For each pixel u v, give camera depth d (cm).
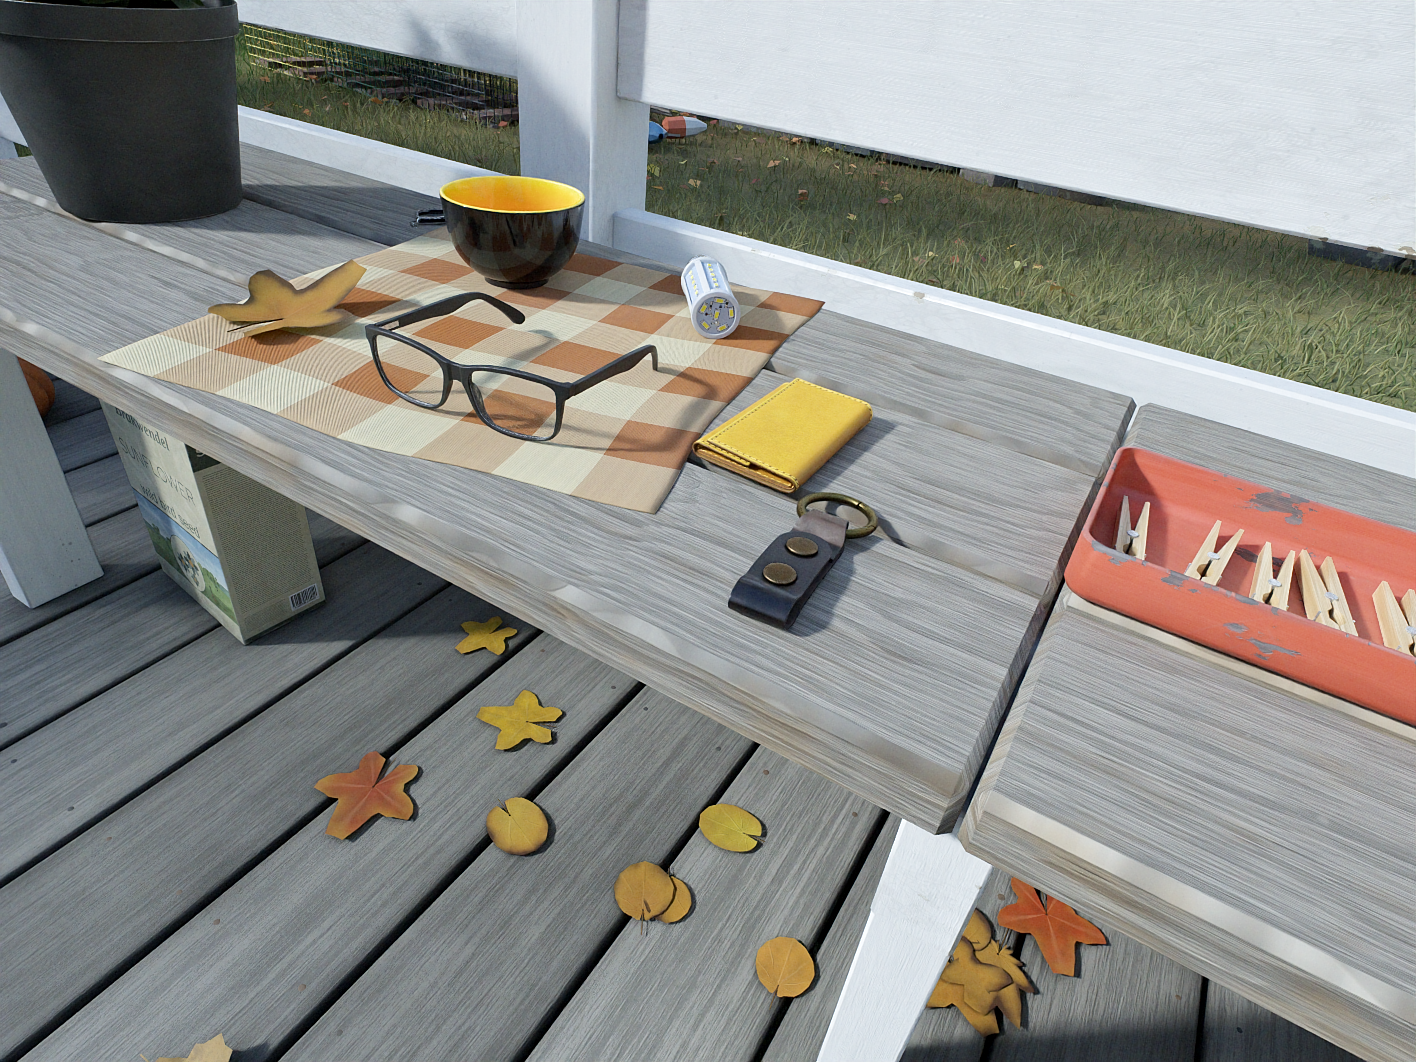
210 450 48.5
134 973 64.4
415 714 87.5
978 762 31.8
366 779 80.1
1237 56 52.0
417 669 92.7
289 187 84.7
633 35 71.8
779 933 71.6
